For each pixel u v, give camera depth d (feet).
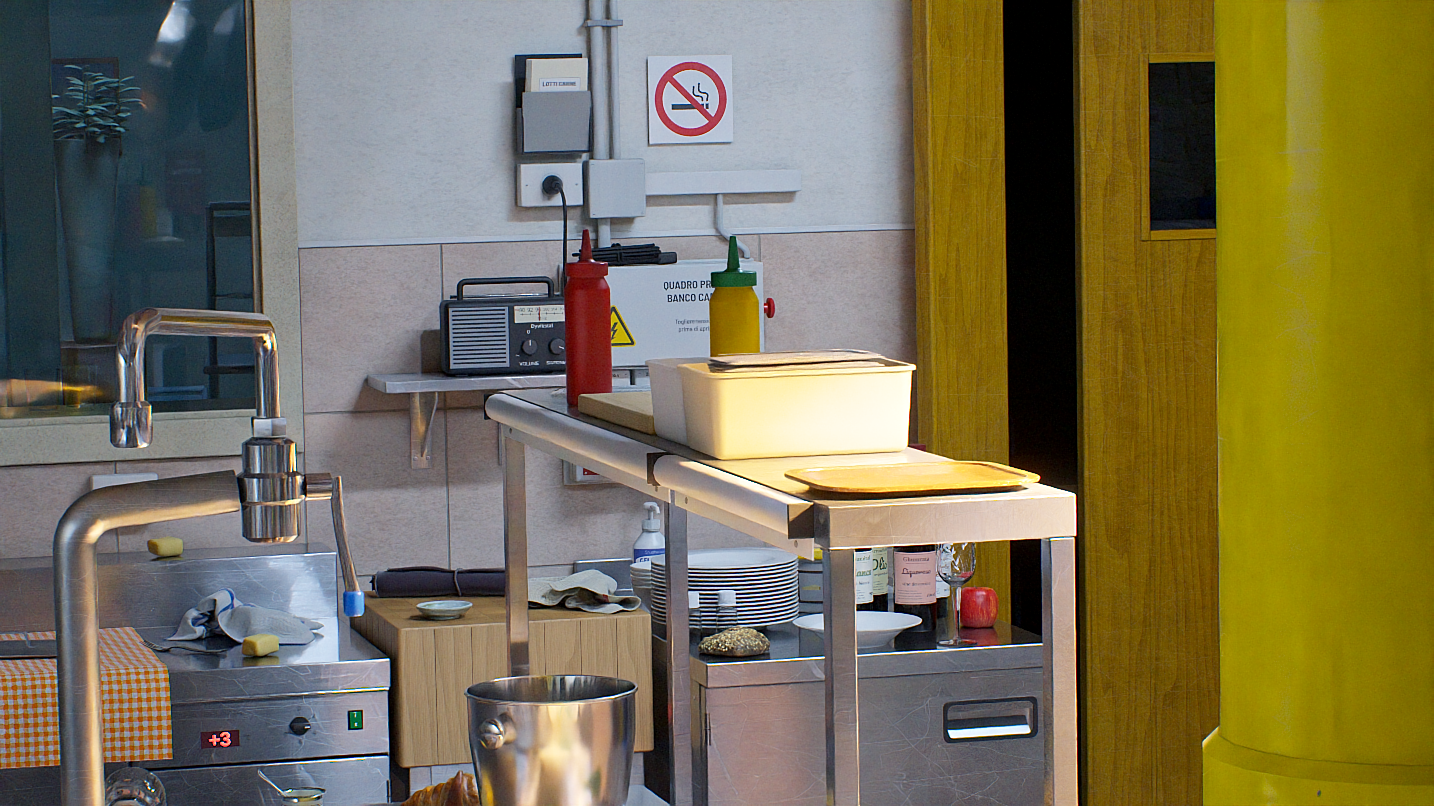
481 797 15.072
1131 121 24.314
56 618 10.455
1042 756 20.825
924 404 23.287
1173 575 24.636
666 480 12.585
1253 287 2.248
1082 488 24.460
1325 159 2.201
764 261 23.423
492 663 20.797
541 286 23.057
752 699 20.353
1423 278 2.188
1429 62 2.176
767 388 12.447
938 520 11.135
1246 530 2.271
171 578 22.039
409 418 22.902
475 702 14.975
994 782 20.762
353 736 20.694
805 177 23.478
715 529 23.472
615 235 23.153
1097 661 24.540
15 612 21.813
